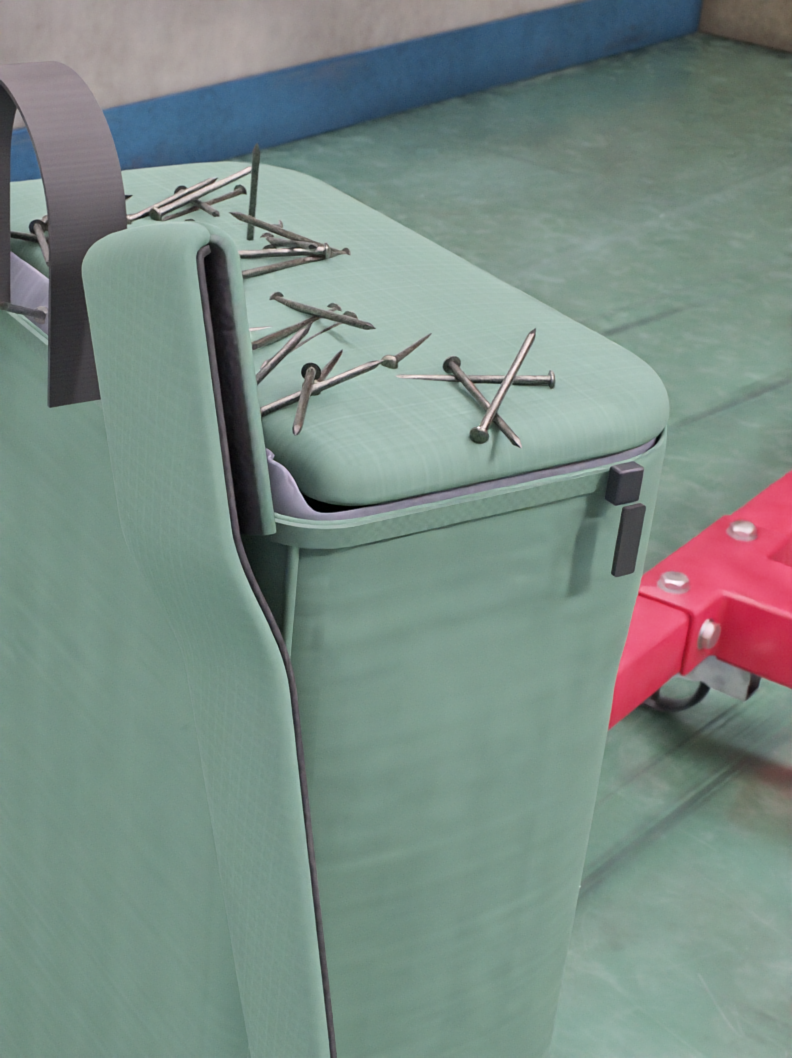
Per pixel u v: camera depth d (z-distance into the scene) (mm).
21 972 811
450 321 641
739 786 1309
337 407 577
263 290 652
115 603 651
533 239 2288
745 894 1204
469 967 672
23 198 726
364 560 561
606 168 2569
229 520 526
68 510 668
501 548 590
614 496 594
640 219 2387
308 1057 571
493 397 594
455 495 574
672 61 3129
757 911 1190
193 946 655
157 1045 700
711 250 2303
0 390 698
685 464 1761
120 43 2255
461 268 696
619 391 608
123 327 542
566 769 656
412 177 2467
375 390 590
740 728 1373
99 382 567
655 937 1160
